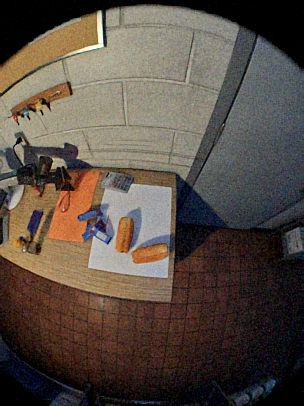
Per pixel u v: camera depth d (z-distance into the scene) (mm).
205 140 480
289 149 358
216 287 1164
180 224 1404
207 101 322
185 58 192
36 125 390
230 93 264
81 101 338
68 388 405
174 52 178
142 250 492
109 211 599
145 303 1098
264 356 708
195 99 326
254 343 846
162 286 491
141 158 634
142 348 908
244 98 261
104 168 694
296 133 267
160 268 517
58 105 330
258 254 1298
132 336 959
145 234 567
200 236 1363
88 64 203
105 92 318
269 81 153
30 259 484
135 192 641
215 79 237
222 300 1109
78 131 472
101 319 1006
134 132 491
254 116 308
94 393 541
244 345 858
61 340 841
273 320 941
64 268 490
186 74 245
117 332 966
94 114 402
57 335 859
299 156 356
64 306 1012
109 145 561
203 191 832
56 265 491
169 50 173
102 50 164
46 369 579
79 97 320
